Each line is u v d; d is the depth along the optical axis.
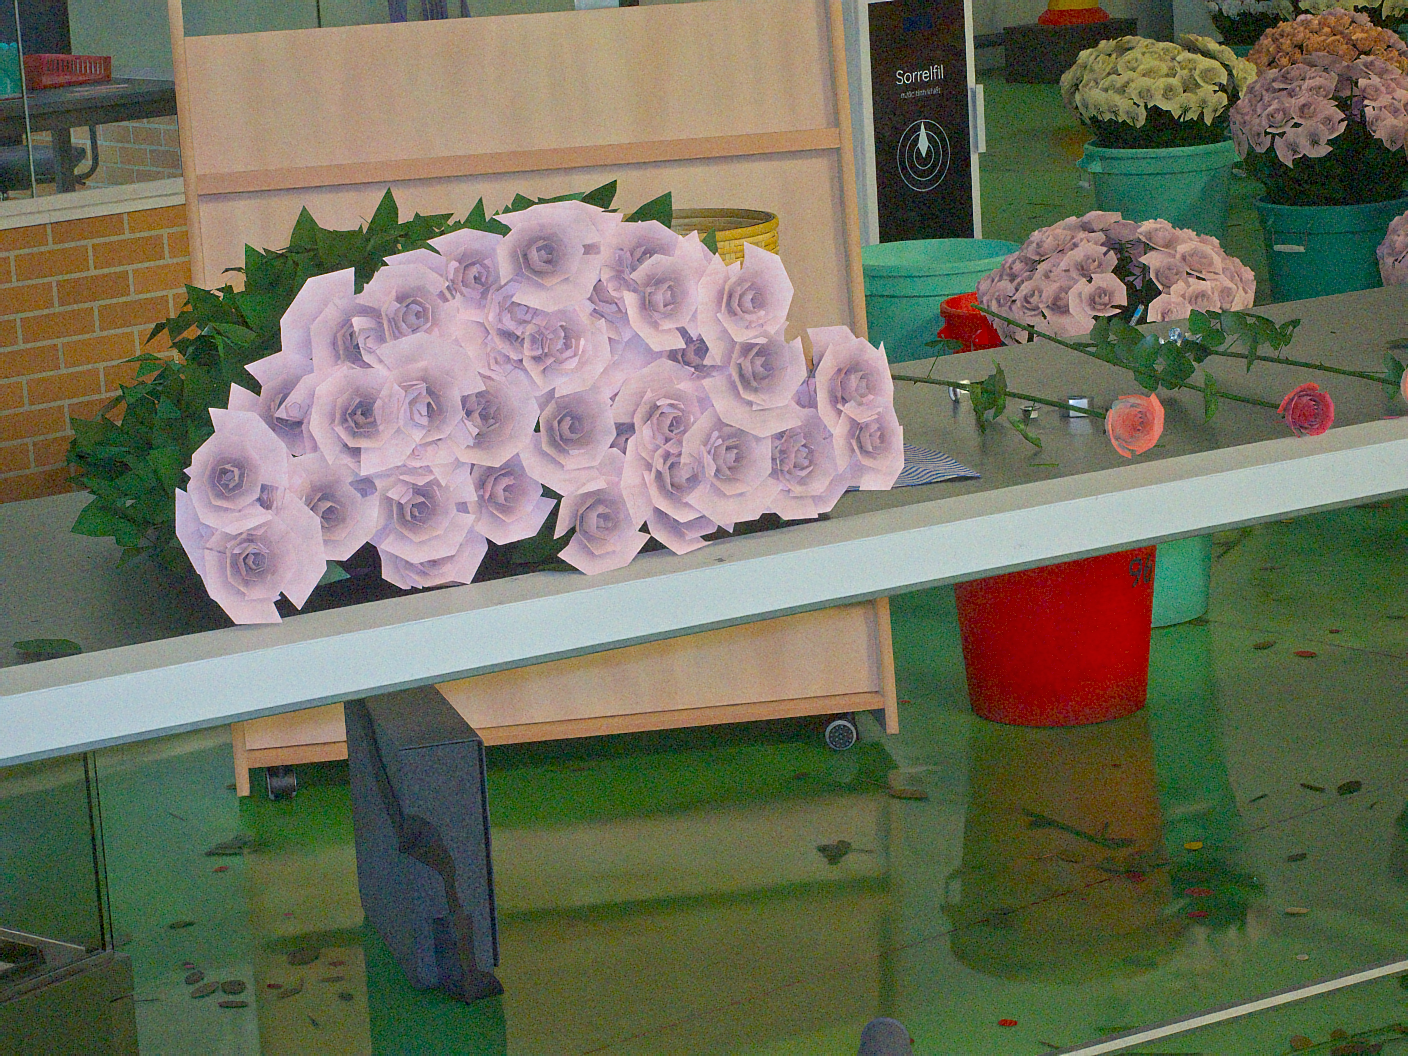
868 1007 4.341
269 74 5.319
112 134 11.457
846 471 3.023
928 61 8.439
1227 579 6.427
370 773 4.634
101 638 2.772
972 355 3.826
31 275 7.738
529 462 2.848
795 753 5.470
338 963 4.618
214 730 5.807
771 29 5.414
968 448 3.319
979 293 6.080
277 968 4.616
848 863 4.911
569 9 15.365
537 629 2.814
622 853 5.017
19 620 2.850
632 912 4.756
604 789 5.338
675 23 5.395
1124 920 4.605
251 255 3.073
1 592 2.955
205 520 2.732
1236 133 8.375
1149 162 9.228
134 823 5.307
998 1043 4.195
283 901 4.892
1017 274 6.061
